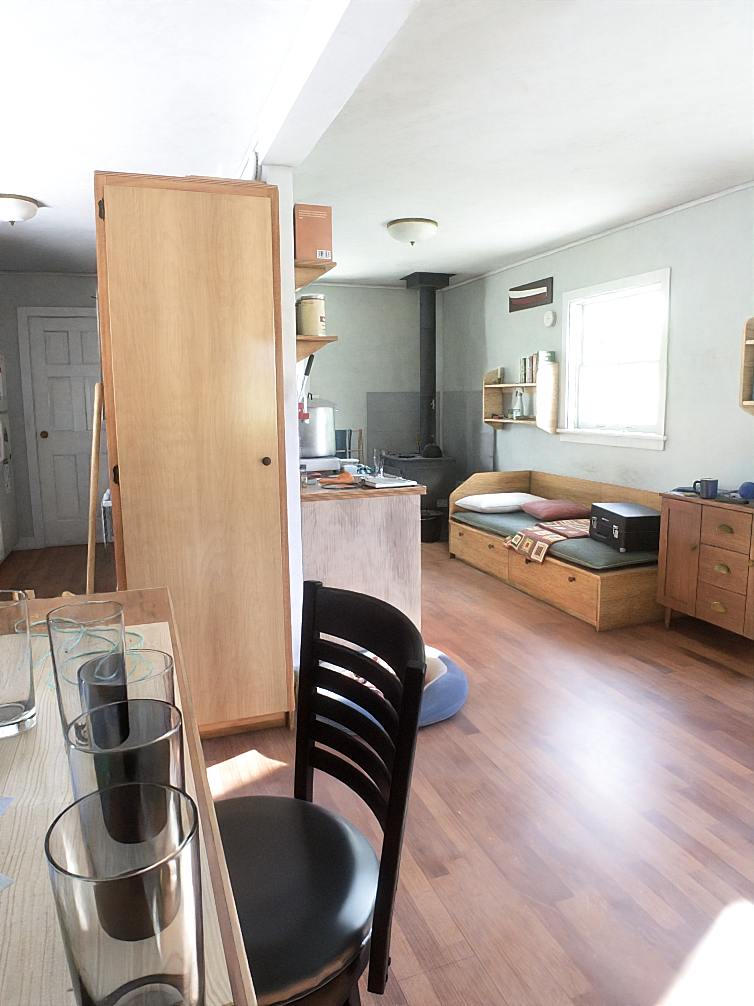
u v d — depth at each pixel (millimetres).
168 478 2225
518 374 5555
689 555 3391
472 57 2109
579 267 4703
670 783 2134
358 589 2997
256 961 748
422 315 6081
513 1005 1334
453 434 6707
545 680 2961
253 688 2428
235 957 410
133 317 2120
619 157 3018
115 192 2051
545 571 4008
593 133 2739
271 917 800
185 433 2226
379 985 814
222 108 2468
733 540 3114
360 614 1027
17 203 3420
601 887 1674
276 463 2350
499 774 2216
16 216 3477
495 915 1590
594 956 1455
